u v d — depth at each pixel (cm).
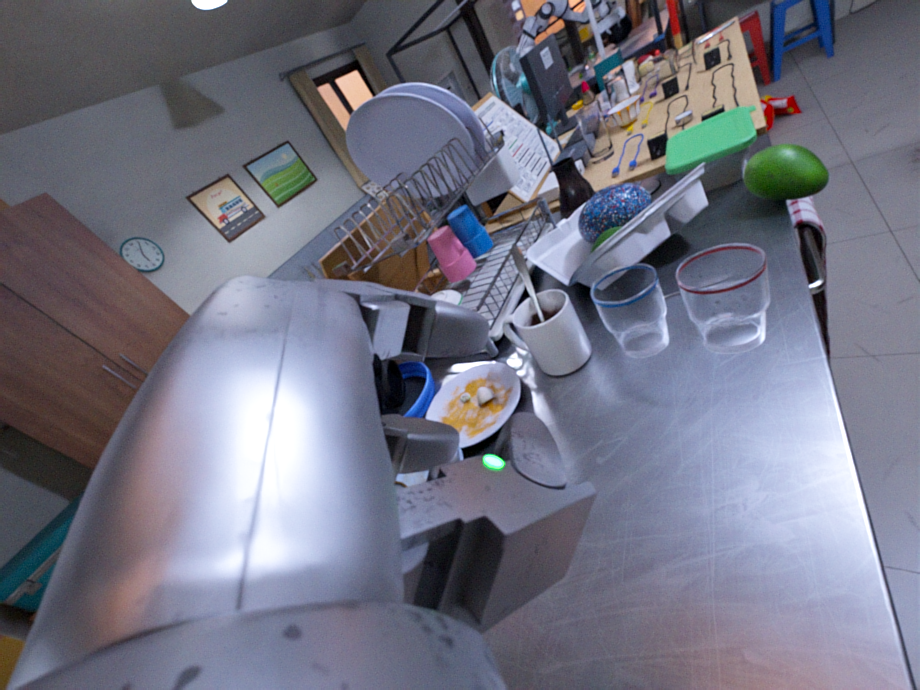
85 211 240.5
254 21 290.1
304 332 6.3
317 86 385.9
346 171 401.8
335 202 386.9
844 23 267.8
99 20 191.1
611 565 30.8
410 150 69.7
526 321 52.4
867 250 126.8
